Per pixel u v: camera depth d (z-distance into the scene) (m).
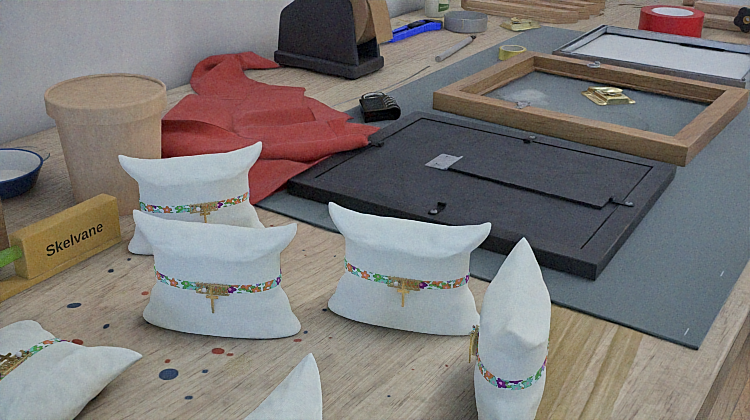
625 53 1.238
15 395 0.451
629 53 1.238
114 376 0.507
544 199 0.748
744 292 0.641
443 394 0.522
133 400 0.511
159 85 0.751
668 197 0.791
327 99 1.052
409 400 0.516
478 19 1.378
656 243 0.705
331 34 1.126
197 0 1.104
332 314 0.603
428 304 0.566
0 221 0.660
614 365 0.553
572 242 0.674
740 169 0.858
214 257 0.543
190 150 0.830
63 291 0.625
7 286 0.618
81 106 0.686
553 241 0.675
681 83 1.060
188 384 0.527
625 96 1.045
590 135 0.907
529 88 1.099
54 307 0.605
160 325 0.580
